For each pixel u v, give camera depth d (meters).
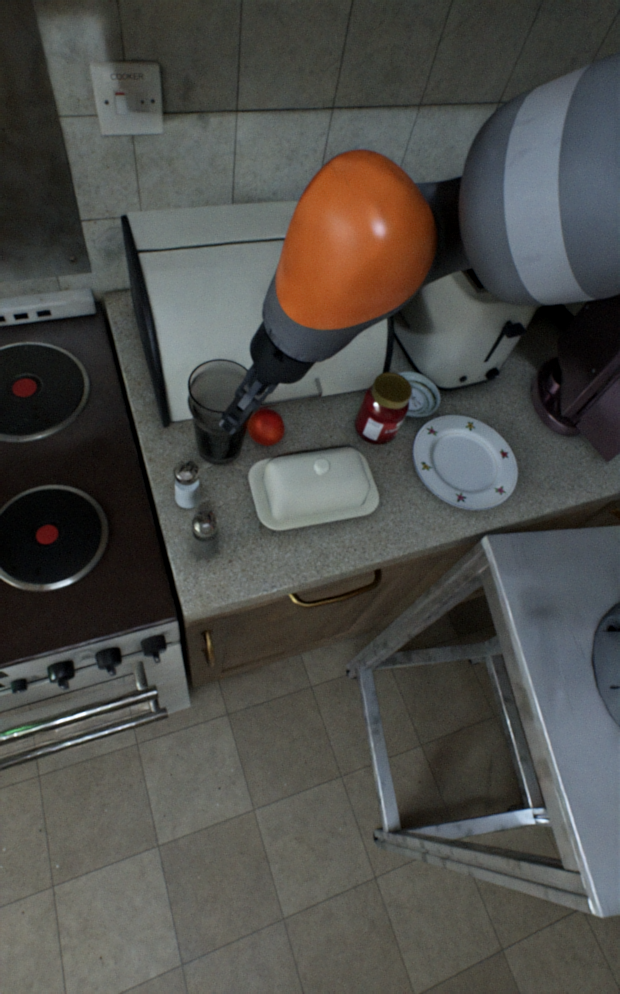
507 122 0.339
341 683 1.620
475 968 1.344
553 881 0.704
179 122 0.776
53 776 1.407
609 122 0.297
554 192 0.318
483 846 0.927
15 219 0.815
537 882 0.737
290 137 0.846
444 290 0.855
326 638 1.443
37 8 0.626
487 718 1.631
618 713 0.707
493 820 1.377
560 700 0.718
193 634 0.958
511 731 1.487
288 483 0.780
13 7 0.616
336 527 0.828
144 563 0.766
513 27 0.812
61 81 0.691
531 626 0.761
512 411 0.985
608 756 0.693
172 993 1.244
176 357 0.791
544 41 0.845
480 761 1.572
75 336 0.932
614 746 0.700
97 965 1.248
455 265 0.526
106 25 0.658
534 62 0.869
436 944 1.355
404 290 0.484
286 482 0.780
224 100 0.770
